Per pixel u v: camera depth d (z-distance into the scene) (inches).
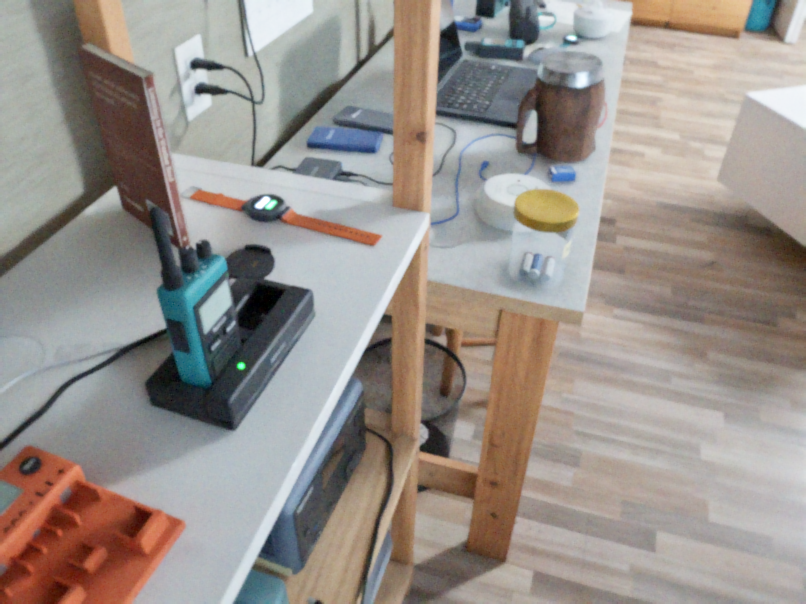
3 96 27.90
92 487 18.14
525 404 44.33
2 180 28.78
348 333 24.38
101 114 27.26
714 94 136.29
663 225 97.70
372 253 28.22
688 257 91.61
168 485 19.25
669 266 89.92
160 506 18.71
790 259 91.74
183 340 19.20
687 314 82.28
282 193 31.85
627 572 56.16
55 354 23.26
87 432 20.66
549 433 67.62
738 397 71.76
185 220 27.53
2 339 23.79
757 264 90.67
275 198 30.53
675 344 78.07
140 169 27.11
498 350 42.10
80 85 32.03
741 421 69.16
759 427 68.56
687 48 157.65
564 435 67.45
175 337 19.25
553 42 70.88
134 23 34.75
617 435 67.54
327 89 61.28
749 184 92.99
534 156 50.46
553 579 55.62
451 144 52.02
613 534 58.93
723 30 165.27
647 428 68.29
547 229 35.55
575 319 37.34
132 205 29.56
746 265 90.44
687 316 81.99
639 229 96.74
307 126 54.05
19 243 30.43
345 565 34.59
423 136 28.50
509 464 48.60
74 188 33.11
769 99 88.97
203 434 20.70
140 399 21.75
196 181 32.61
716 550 57.80
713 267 89.94
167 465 19.78
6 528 16.73
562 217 35.64
